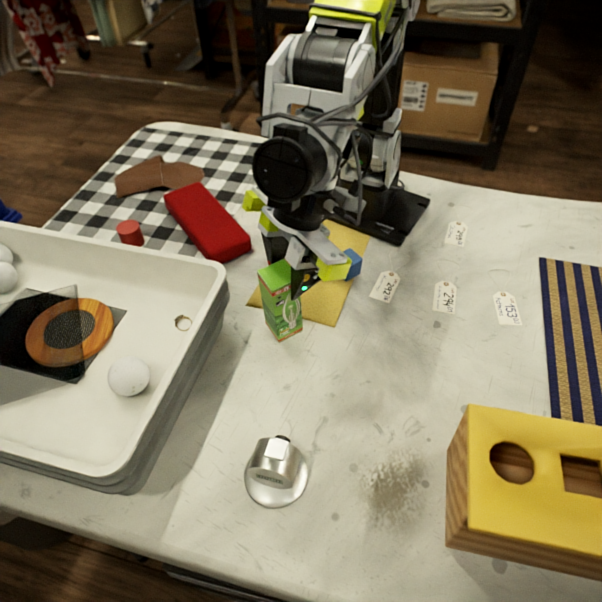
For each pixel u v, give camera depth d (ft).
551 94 8.755
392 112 2.138
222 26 8.728
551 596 1.438
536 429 1.438
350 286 2.295
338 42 1.414
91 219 2.649
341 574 1.481
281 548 1.531
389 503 1.621
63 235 2.074
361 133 2.251
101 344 1.875
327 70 1.416
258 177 1.396
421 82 6.576
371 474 1.689
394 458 1.728
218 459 1.729
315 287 2.288
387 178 2.397
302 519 1.590
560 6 11.919
